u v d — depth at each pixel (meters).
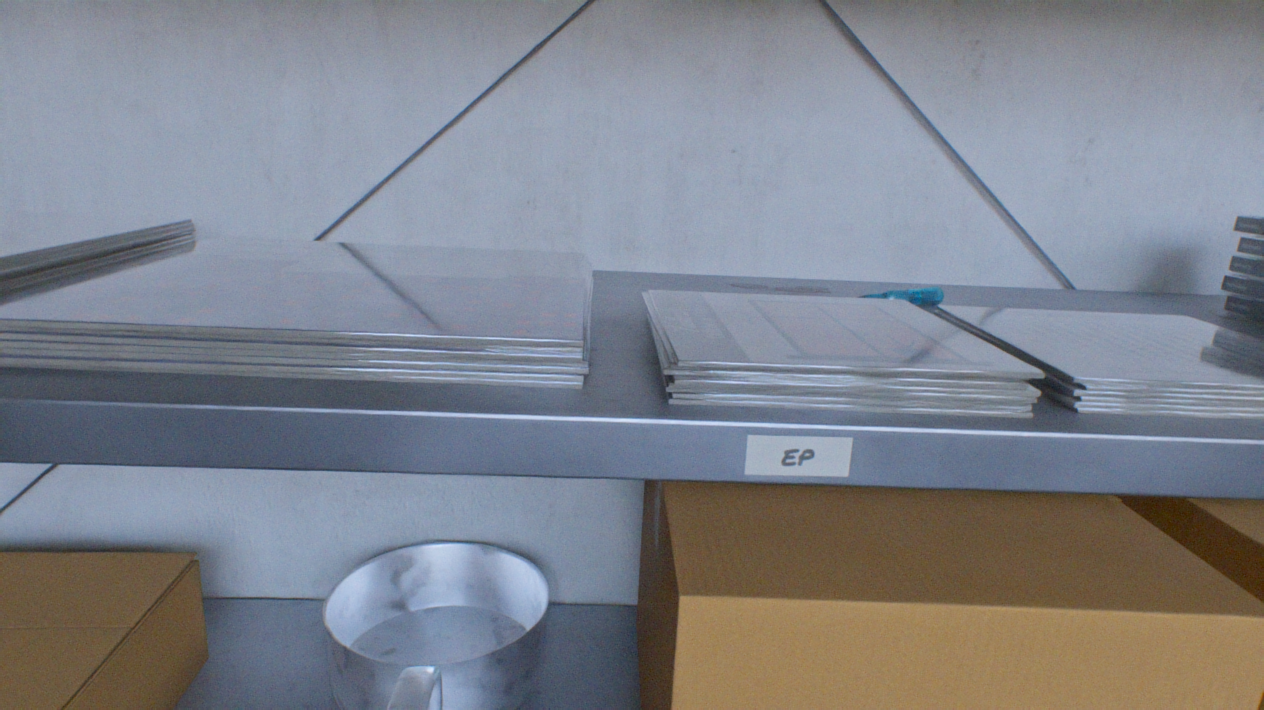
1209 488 0.396
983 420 0.397
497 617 0.842
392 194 0.764
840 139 0.765
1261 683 0.475
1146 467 0.392
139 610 0.649
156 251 0.634
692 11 0.729
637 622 0.829
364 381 0.409
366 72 0.733
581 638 0.825
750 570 0.482
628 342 0.512
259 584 0.873
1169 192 0.791
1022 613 0.459
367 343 0.409
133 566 0.711
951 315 0.563
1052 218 0.794
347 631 0.780
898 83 0.753
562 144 0.757
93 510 0.842
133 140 0.742
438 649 0.788
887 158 0.772
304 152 0.750
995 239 0.797
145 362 0.399
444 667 0.657
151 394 0.375
